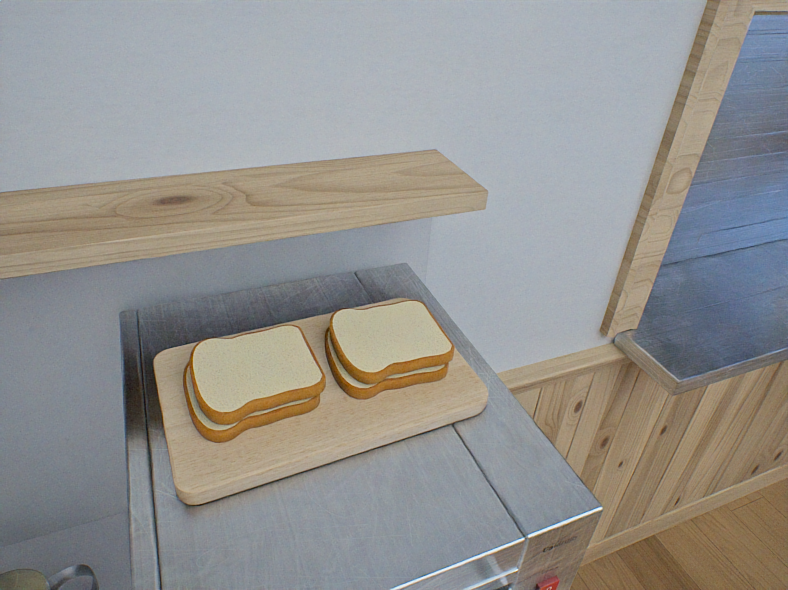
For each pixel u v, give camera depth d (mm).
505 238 918
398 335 591
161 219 567
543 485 500
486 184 844
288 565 427
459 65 725
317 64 655
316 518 461
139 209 582
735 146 1258
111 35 563
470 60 727
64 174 614
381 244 814
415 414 536
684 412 1479
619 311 1108
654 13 797
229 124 653
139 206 588
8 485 787
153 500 469
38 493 815
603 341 1186
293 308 692
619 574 1748
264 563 427
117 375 761
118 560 836
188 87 615
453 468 509
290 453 490
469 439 538
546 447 535
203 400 500
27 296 657
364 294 725
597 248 1020
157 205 592
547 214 926
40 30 539
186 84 613
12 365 695
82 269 665
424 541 449
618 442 1424
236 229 572
